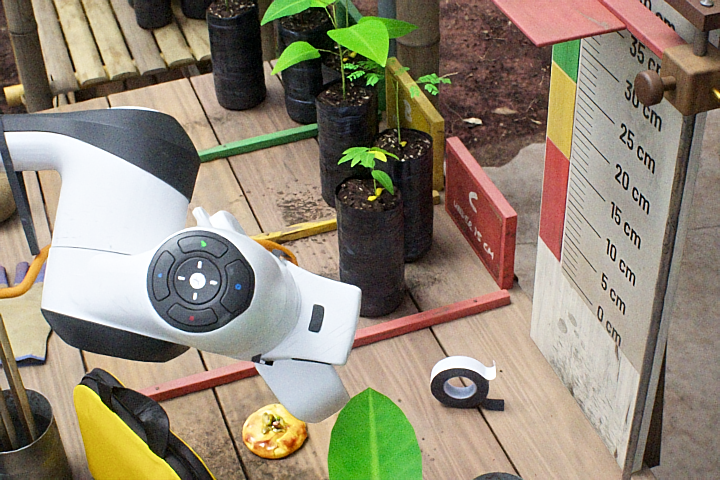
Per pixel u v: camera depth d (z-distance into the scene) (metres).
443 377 1.427
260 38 1.951
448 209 1.754
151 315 0.777
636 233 1.197
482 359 1.525
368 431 0.863
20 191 0.840
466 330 1.568
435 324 1.578
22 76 2.485
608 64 1.164
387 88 1.893
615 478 1.364
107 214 0.820
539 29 1.026
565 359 1.457
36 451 1.290
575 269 1.363
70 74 2.573
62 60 2.618
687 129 0.999
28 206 0.876
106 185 0.823
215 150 1.885
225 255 0.777
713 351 2.637
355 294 0.918
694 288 2.806
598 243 1.288
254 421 1.428
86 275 0.811
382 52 1.526
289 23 1.876
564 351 1.454
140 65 2.593
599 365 1.364
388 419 0.872
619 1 1.054
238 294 0.776
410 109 1.809
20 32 2.408
